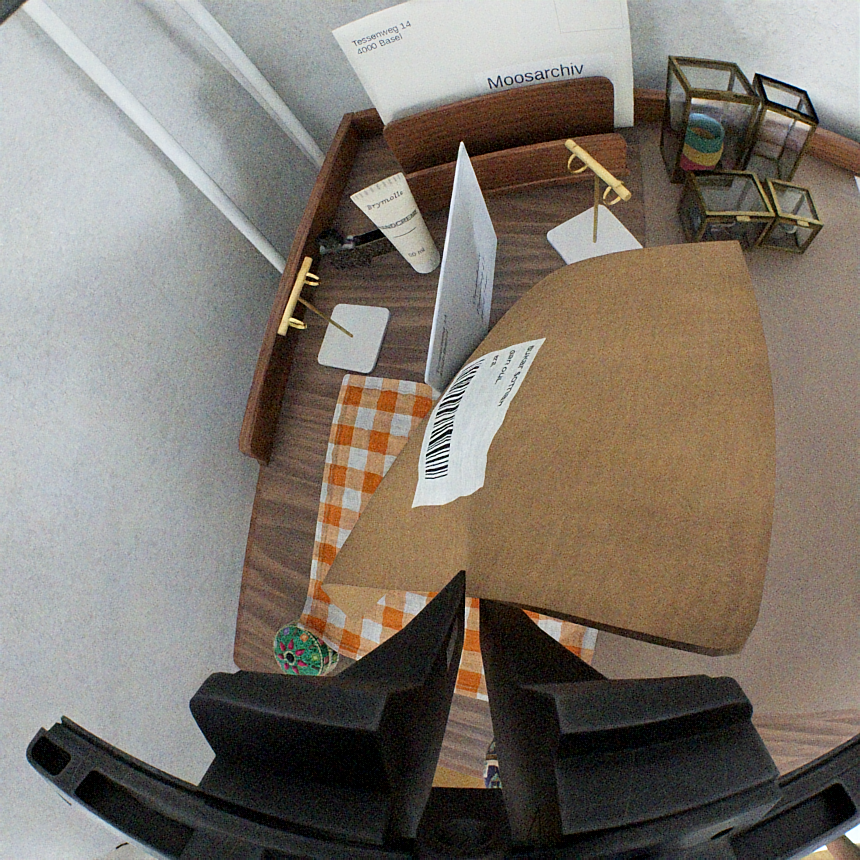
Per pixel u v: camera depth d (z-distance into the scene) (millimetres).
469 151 309
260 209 503
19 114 166
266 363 341
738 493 65
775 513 207
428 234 299
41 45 142
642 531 72
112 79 212
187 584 477
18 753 193
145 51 254
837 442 193
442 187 315
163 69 288
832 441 195
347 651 299
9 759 177
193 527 484
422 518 158
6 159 176
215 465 513
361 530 187
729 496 66
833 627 168
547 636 74
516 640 74
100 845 238
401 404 320
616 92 244
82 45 163
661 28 222
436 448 166
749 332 100
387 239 311
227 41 284
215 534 523
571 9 179
